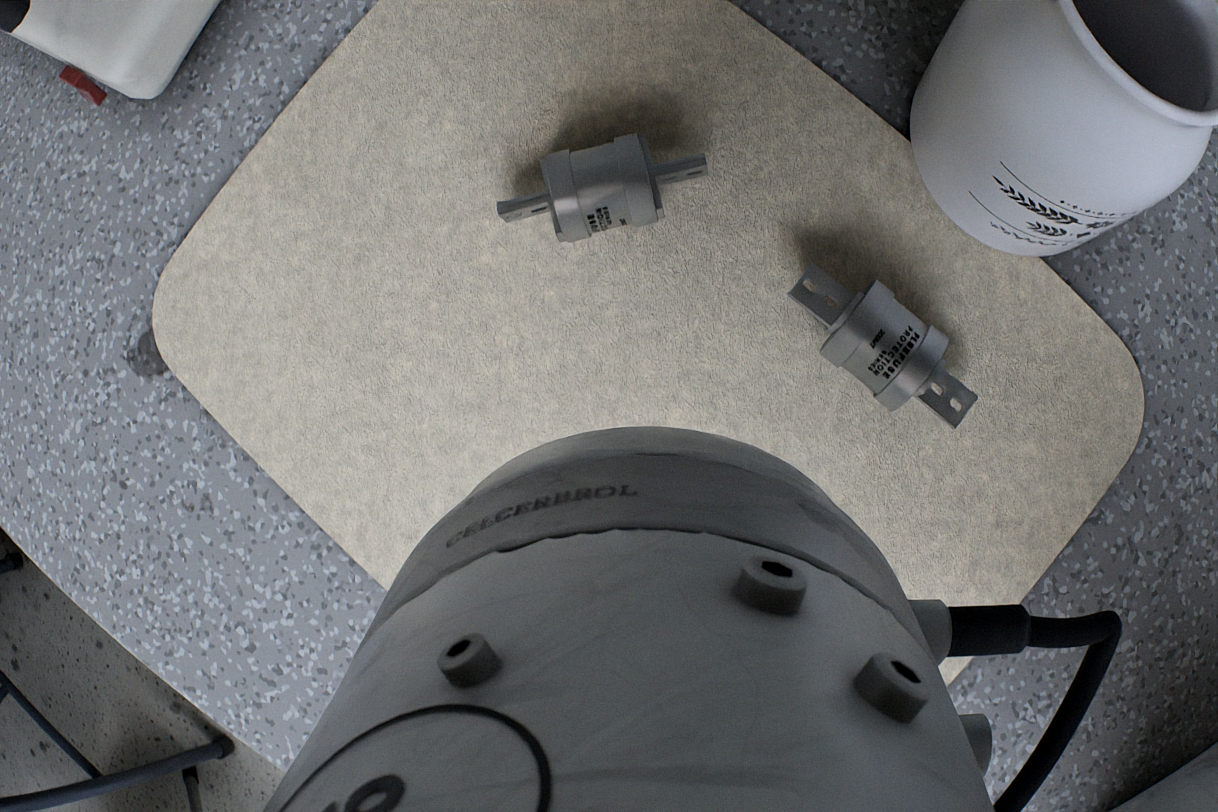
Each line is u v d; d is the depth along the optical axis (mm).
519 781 55
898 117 297
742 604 78
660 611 75
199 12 302
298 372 315
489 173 309
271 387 316
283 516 319
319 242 315
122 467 328
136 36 280
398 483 311
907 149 293
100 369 329
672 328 301
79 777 1321
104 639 1310
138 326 327
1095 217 228
